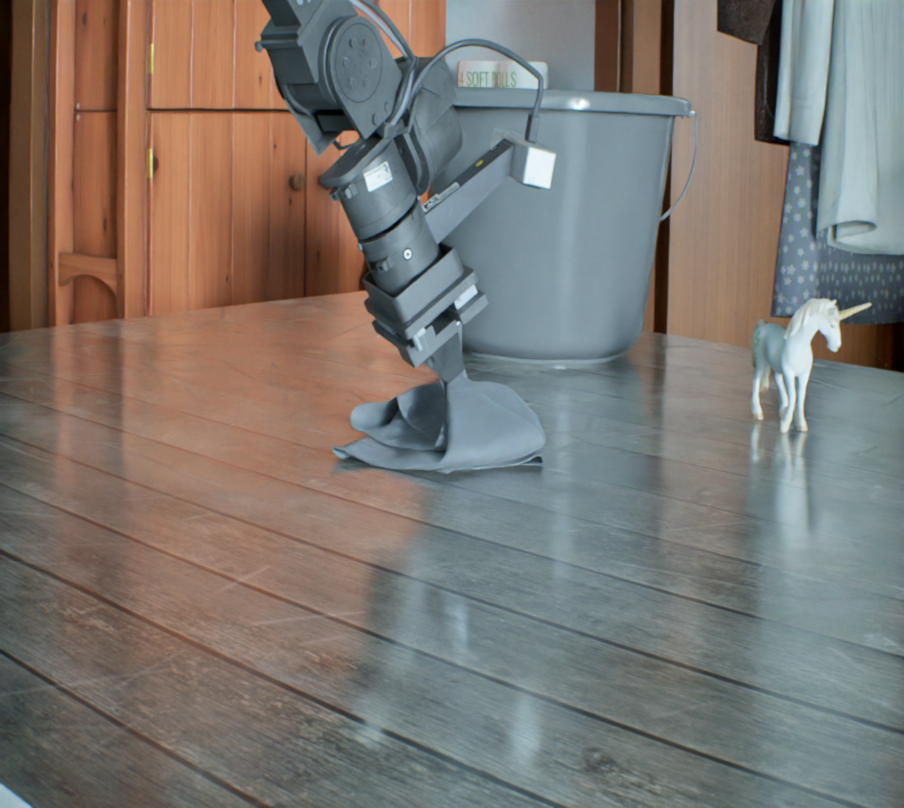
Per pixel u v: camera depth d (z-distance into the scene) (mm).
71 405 1325
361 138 1092
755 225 3246
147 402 1350
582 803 582
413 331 1121
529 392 1454
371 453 1159
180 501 1013
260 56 2800
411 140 1142
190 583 839
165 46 2623
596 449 1214
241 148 2789
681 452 1211
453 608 814
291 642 752
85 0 2751
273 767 605
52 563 862
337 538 940
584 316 1597
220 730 639
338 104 1077
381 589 842
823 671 726
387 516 995
